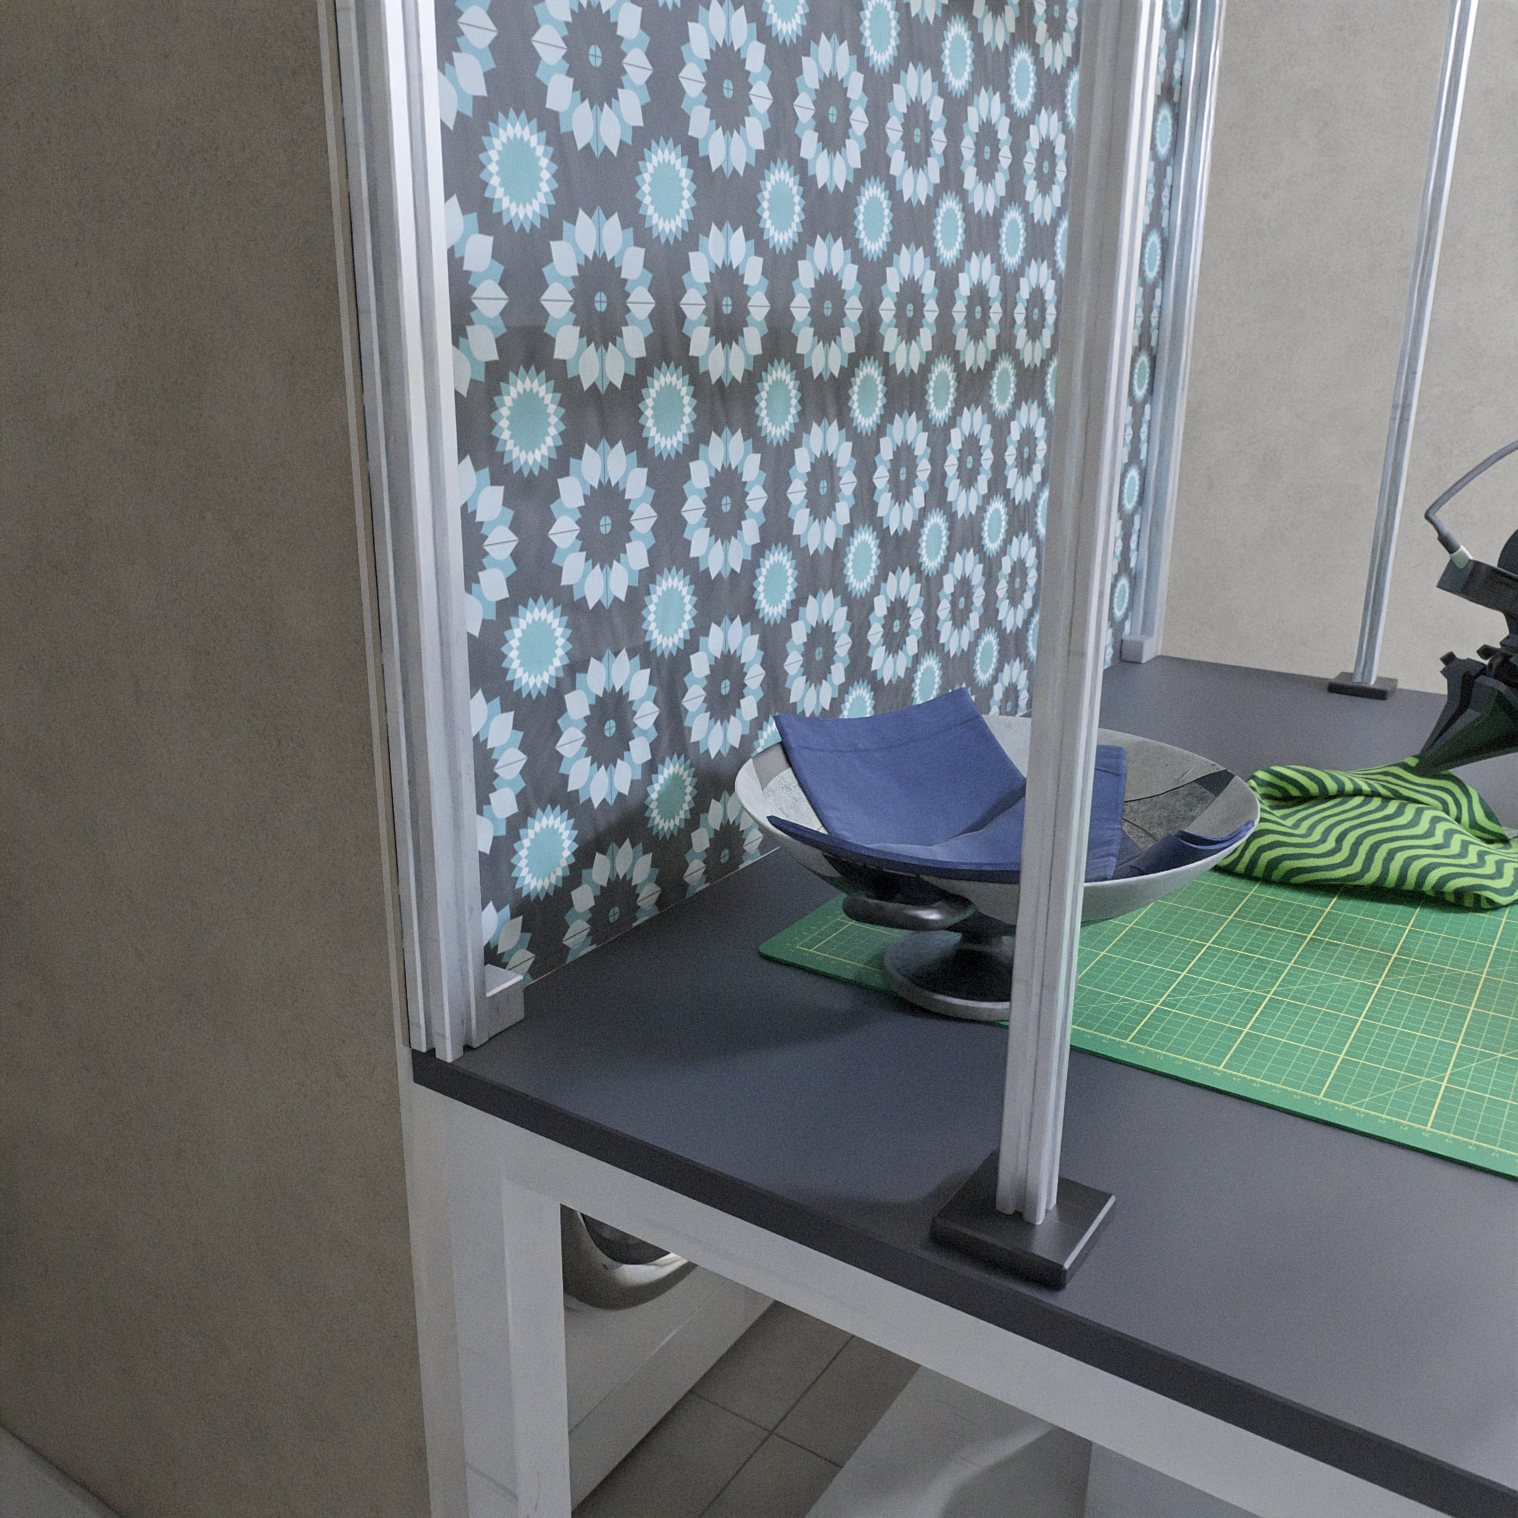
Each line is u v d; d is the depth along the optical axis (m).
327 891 0.866
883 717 0.914
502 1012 0.755
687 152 0.801
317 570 0.797
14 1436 1.346
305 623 0.814
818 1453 1.513
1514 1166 0.644
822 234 0.934
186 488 0.843
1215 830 0.779
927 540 1.146
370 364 0.630
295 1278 0.999
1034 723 0.526
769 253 0.887
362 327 0.627
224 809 0.904
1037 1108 0.568
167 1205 1.074
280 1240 0.998
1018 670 1.362
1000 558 1.278
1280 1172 0.641
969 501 1.201
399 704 0.677
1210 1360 0.524
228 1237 1.036
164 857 0.956
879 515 1.070
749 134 0.848
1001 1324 0.568
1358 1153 0.657
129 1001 1.029
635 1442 1.496
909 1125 0.675
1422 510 2.045
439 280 0.626
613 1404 1.445
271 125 0.729
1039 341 1.265
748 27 0.828
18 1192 1.211
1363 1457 0.494
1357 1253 0.586
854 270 0.977
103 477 0.886
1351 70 1.955
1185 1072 0.722
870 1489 1.179
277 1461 1.080
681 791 0.911
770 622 0.966
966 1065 0.730
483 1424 0.805
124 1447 1.222
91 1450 1.261
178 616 0.879
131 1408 1.196
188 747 0.908
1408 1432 0.491
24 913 1.082
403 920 0.716
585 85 0.723
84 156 0.818
